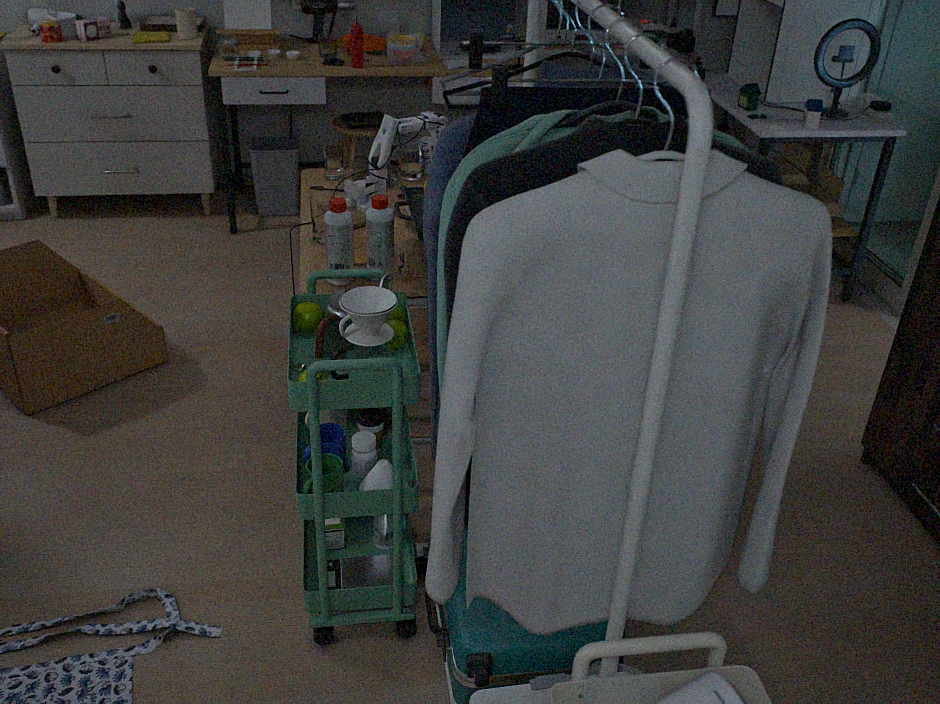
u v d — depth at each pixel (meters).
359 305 1.944
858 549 2.592
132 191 4.209
